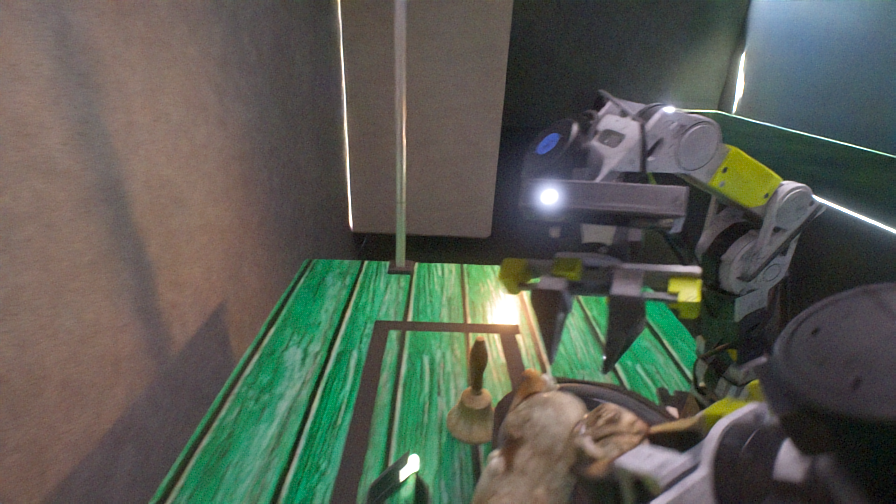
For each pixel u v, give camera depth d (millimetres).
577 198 343
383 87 2203
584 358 816
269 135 1345
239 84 1140
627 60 7305
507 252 2976
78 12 642
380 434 637
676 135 370
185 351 953
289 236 1559
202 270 1005
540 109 7662
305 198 1716
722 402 237
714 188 410
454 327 886
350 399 696
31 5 571
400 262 1088
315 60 1762
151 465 856
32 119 579
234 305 1168
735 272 471
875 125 7154
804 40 8681
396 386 727
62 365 643
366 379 738
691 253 529
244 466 579
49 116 604
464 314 931
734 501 188
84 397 686
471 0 2033
